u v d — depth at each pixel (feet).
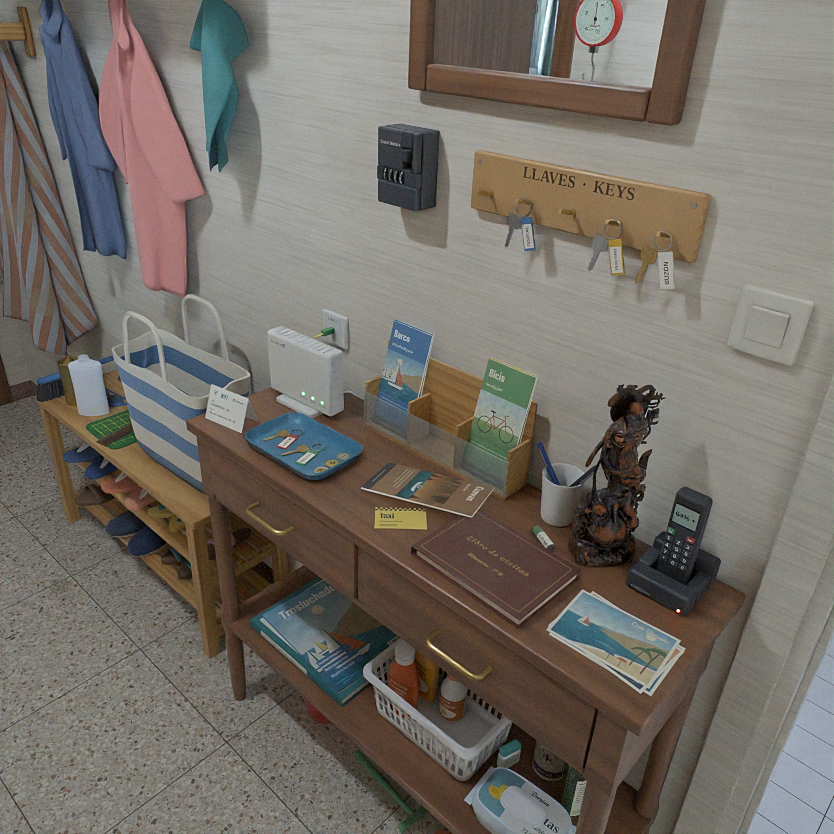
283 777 5.484
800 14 2.675
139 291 7.062
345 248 4.805
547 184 3.557
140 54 5.278
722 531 3.602
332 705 4.976
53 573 7.282
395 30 3.937
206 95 4.770
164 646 6.526
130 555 7.546
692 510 3.341
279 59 4.630
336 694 4.968
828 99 2.703
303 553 4.368
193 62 5.252
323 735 5.802
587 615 3.393
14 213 7.201
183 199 5.642
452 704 4.778
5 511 8.103
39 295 7.466
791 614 3.450
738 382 3.292
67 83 6.106
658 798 4.347
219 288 6.046
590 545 3.674
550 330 3.900
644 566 3.554
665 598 3.446
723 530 3.596
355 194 4.570
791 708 3.816
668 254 3.202
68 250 7.577
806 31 2.680
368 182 4.457
